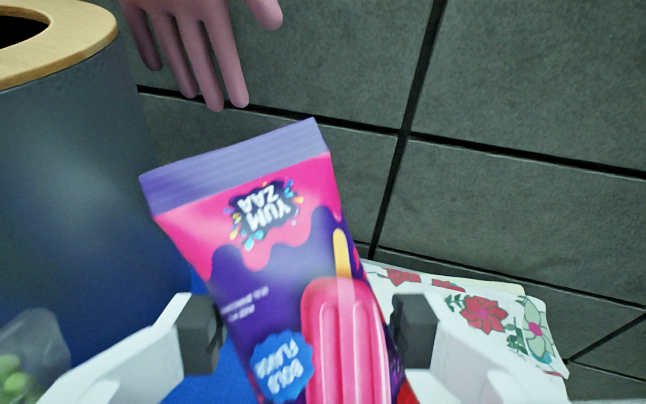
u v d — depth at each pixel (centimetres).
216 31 23.8
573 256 38.7
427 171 35.4
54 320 12.7
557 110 27.8
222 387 31.7
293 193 9.1
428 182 36.4
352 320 8.2
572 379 59.2
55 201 18.0
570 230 36.1
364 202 41.1
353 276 8.6
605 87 25.7
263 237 8.4
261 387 7.8
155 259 28.7
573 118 27.9
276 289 7.9
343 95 31.7
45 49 16.7
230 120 37.3
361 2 25.8
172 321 8.2
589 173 31.0
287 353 7.6
